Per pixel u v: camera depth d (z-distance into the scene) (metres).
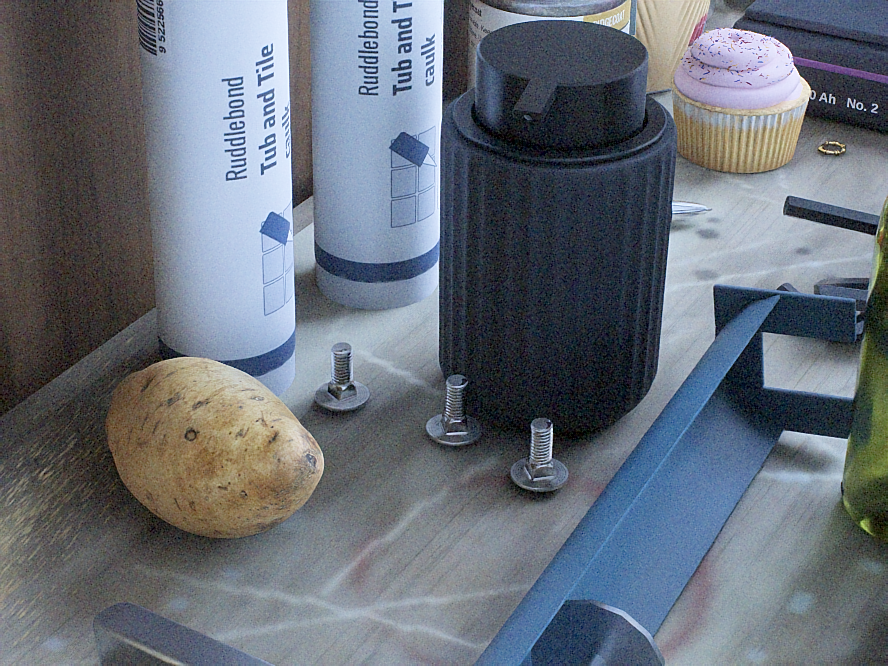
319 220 0.774
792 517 0.663
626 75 0.644
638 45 0.665
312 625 0.609
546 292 0.662
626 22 0.895
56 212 0.735
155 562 0.636
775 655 0.600
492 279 0.667
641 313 0.681
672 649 0.602
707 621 0.614
